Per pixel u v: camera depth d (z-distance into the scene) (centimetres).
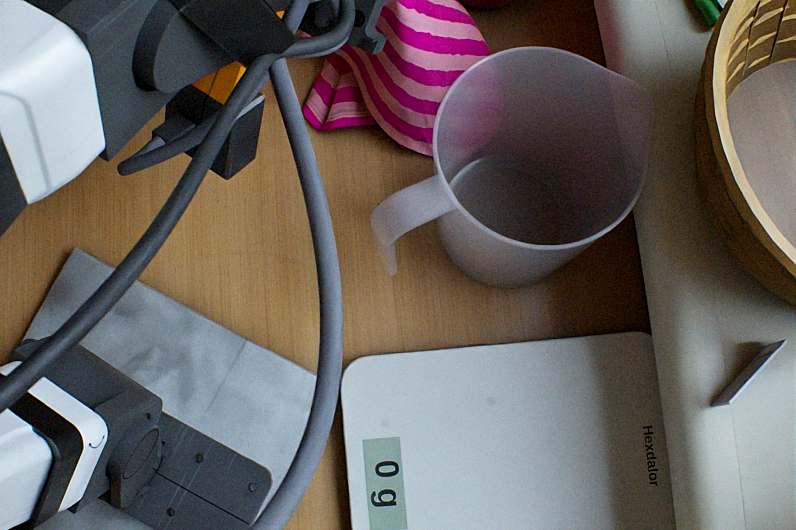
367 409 54.4
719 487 44.1
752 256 40.9
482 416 54.3
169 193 59.9
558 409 54.3
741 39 45.2
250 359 55.9
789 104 48.6
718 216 42.4
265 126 61.0
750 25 44.8
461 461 53.6
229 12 24.7
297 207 59.6
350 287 58.2
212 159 24.5
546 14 63.1
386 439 53.9
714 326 46.3
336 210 59.5
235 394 55.4
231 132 37.1
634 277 58.2
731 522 43.7
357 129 60.9
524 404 54.4
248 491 52.9
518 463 53.6
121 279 20.8
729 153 38.6
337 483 55.1
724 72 39.7
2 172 21.0
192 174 23.7
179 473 53.2
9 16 20.9
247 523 52.4
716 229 45.9
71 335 19.4
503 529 52.6
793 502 43.9
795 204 47.1
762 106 48.6
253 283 58.3
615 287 58.1
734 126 48.3
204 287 58.3
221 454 53.5
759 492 44.0
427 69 54.0
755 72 49.1
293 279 58.3
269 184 60.0
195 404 55.2
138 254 21.4
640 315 57.6
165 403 55.2
